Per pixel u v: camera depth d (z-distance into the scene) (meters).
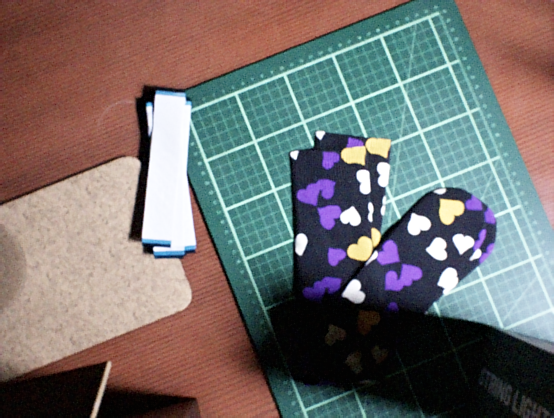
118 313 0.467
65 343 0.465
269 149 0.475
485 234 0.468
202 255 0.473
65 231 0.471
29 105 0.481
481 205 0.468
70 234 0.471
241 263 0.469
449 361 0.464
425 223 0.467
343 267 0.463
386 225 0.471
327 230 0.466
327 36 0.481
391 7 0.486
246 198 0.473
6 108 0.480
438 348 0.465
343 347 0.456
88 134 0.479
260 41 0.484
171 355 0.468
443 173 0.474
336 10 0.486
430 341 0.465
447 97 0.478
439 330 0.466
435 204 0.468
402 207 0.472
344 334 0.457
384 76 0.479
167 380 0.467
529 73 0.482
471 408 0.448
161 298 0.467
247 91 0.478
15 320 0.466
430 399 0.463
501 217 0.472
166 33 0.484
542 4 0.486
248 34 0.484
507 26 0.485
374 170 0.472
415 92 0.478
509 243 0.470
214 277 0.472
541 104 0.481
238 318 0.470
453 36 0.481
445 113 0.477
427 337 0.466
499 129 0.476
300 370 0.464
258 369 0.467
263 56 0.483
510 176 0.474
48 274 0.469
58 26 0.485
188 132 0.476
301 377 0.464
